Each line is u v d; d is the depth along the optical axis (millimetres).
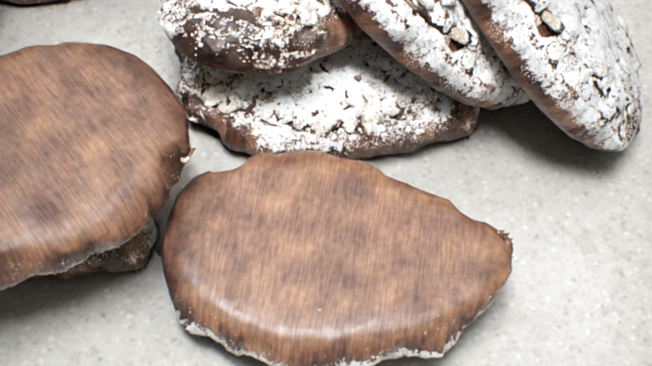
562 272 568
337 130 576
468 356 538
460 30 547
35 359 523
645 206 594
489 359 538
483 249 521
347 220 529
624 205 594
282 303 504
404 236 524
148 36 641
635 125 587
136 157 503
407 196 537
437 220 530
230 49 542
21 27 640
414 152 606
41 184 489
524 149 611
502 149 610
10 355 524
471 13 545
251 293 506
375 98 578
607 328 551
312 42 543
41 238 477
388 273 513
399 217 530
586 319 553
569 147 614
